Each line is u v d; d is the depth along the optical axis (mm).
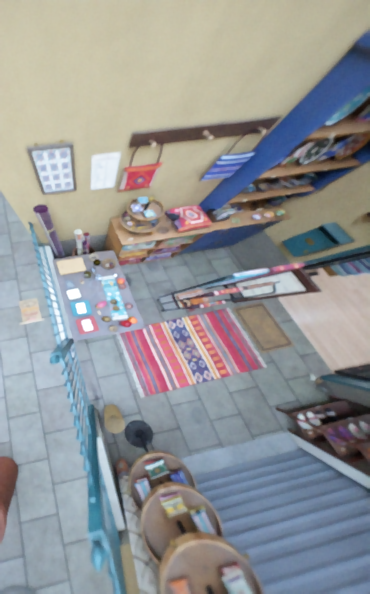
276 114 1025
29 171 1105
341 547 1106
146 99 835
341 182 1493
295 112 1000
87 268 1715
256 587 788
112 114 872
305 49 758
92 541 769
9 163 1029
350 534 1158
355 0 645
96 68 701
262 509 1370
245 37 689
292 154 1240
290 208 1865
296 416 1796
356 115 1077
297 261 1940
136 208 1421
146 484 1257
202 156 1233
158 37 649
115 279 1672
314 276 2527
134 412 1920
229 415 1911
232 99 903
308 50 763
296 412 1810
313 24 687
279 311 2337
